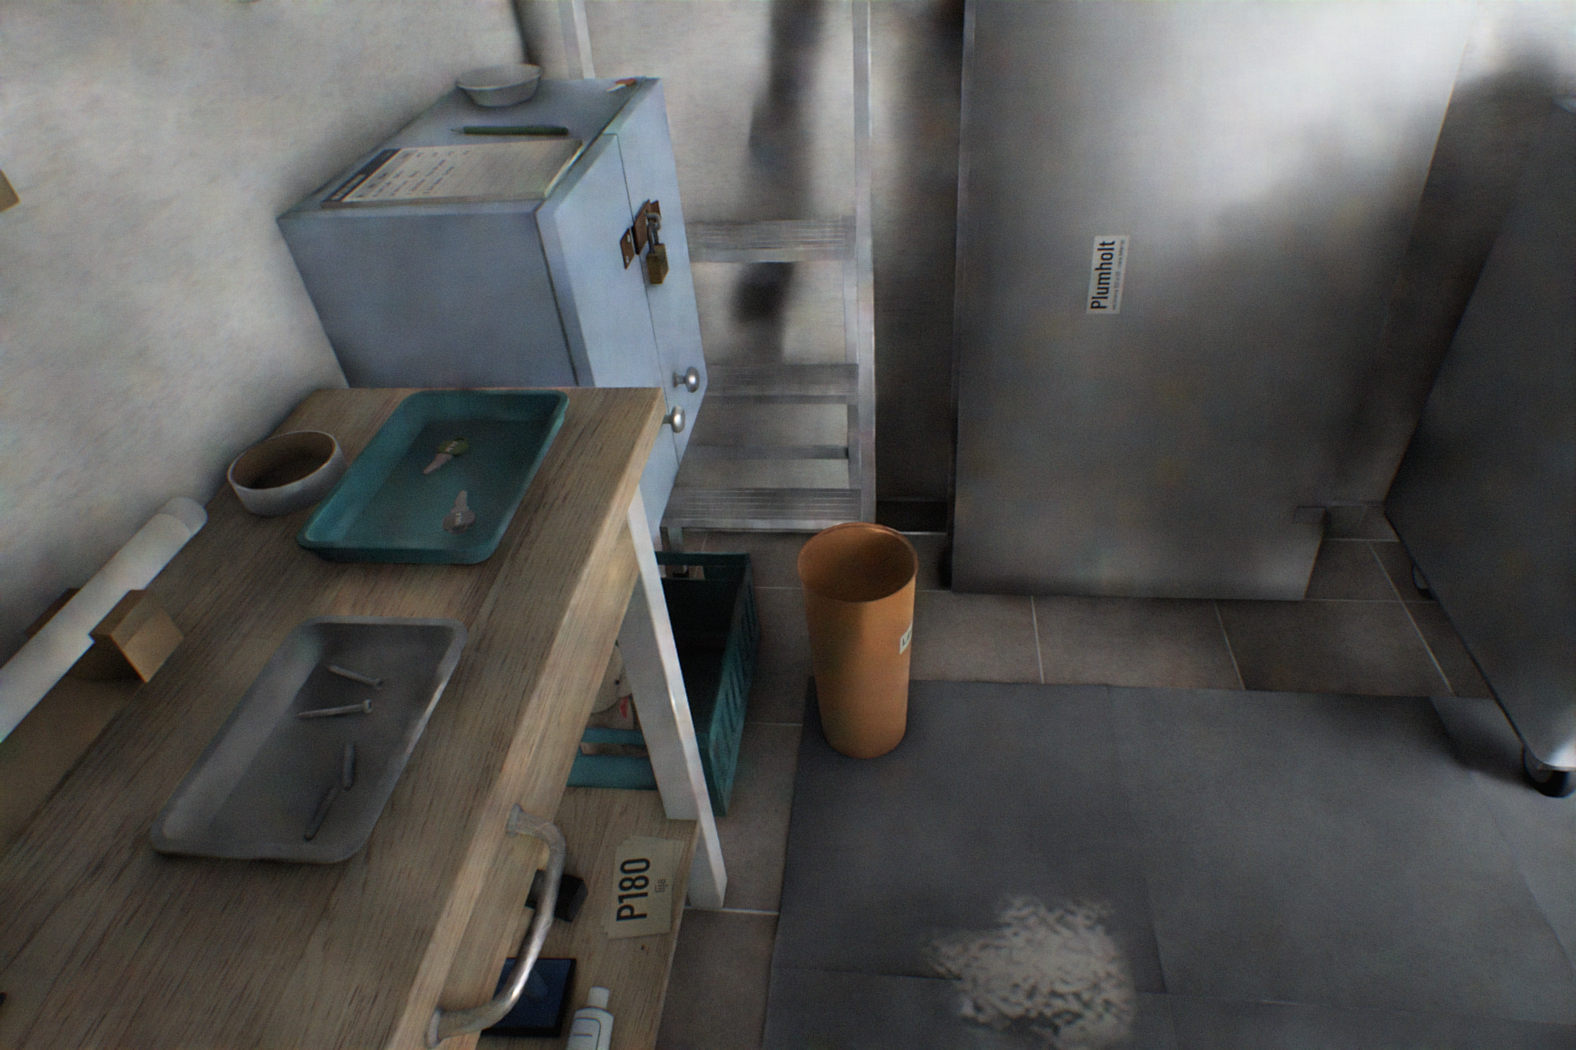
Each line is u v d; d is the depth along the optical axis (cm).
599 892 108.7
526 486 71.7
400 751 51.1
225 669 59.9
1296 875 127.2
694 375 120.4
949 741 147.9
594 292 91.4
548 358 90.3
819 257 135.7
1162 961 119.5
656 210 109.0
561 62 138.3
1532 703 123.1
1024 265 140.0
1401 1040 110.6
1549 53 125.1
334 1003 42.9
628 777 136.3
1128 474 157.0
